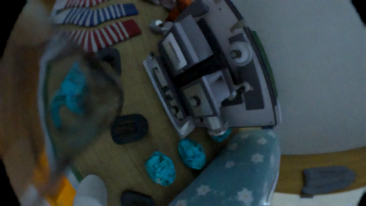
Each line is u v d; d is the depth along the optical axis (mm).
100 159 179
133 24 245
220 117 215
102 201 100
